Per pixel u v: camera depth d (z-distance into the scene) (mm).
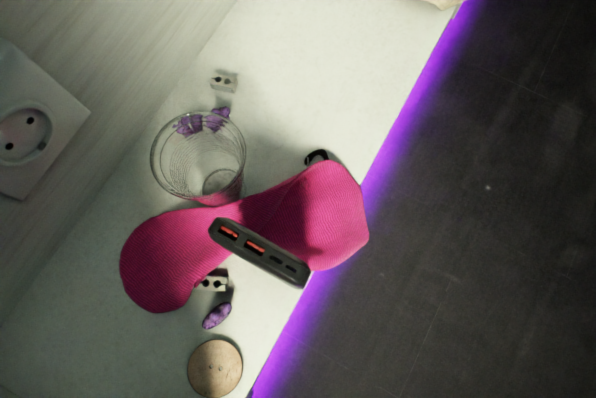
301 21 417
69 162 311
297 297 343
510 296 1237
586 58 1467
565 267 1263
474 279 1250
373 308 1223
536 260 1268
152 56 339
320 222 353
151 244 350
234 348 327
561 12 1519
